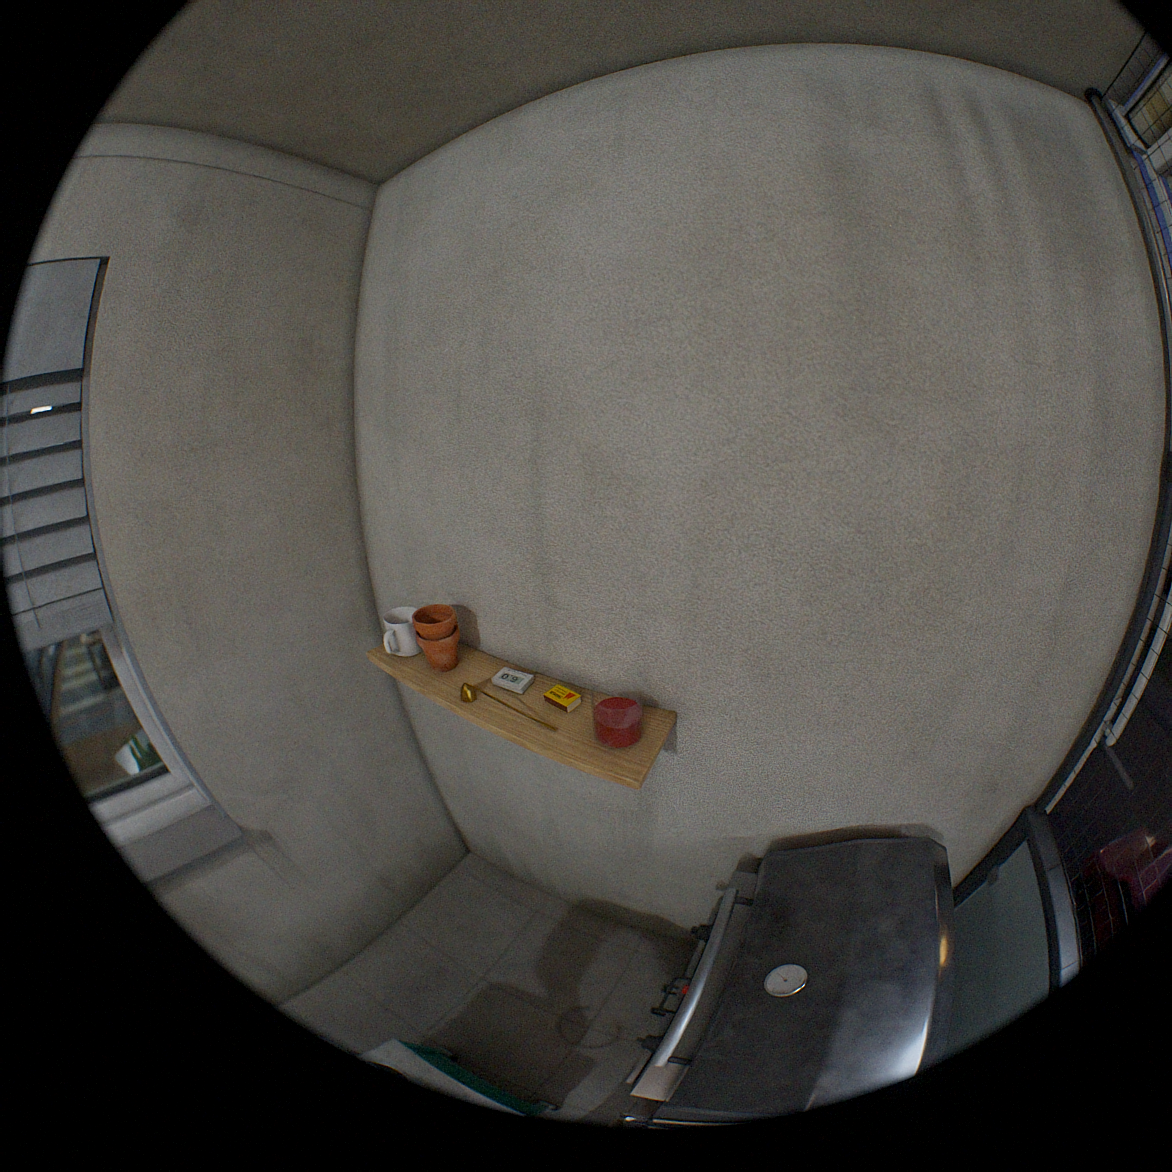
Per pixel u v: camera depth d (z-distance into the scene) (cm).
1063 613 35.8
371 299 76.3
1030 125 26.8
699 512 54.3
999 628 40.3
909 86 33.8
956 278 38.3
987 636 41.1
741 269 48.3
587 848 75.6
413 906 68.1
